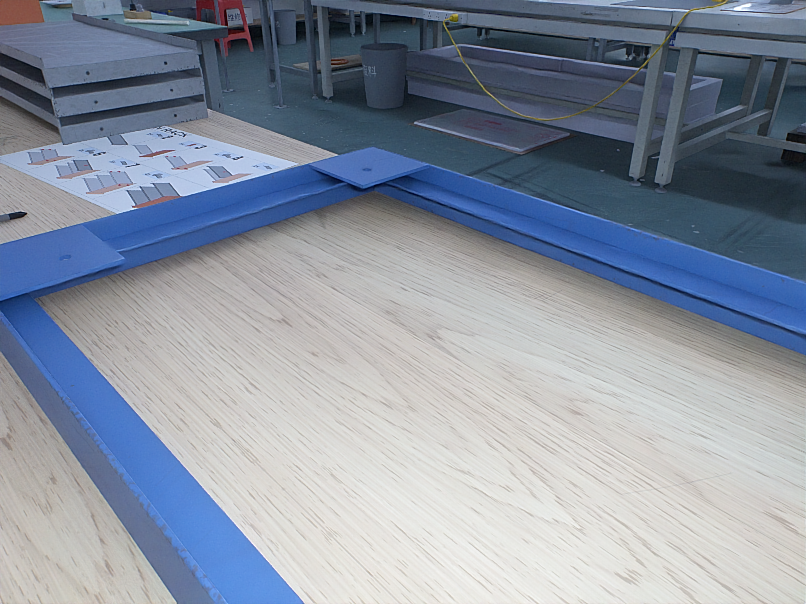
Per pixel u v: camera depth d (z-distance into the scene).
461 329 0.434
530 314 0.450
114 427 0.308
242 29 6.908
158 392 0.378
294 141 0.824
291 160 0.757
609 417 0.355
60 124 0.805
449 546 0.282
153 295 0.479
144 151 0.790
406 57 4.168
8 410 0.366
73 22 1.150
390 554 0.279
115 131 0.851
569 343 0.418
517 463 0.325
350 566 0.274
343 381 0.385
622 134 3.508
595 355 0.406
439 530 0.289
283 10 6.625
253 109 4.234
